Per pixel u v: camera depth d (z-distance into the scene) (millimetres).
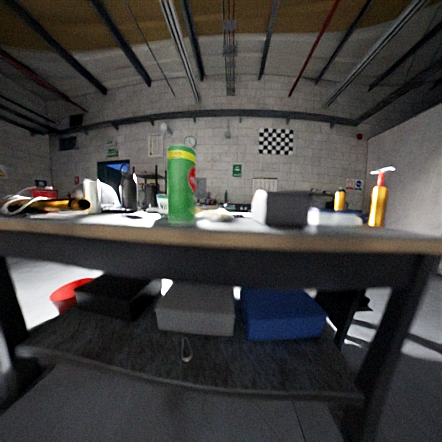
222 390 332
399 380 462
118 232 241
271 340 493
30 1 1446
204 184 2624
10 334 377
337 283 252
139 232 237
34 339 405
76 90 2392
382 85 2042
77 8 1407
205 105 2400
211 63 2047
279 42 1623
